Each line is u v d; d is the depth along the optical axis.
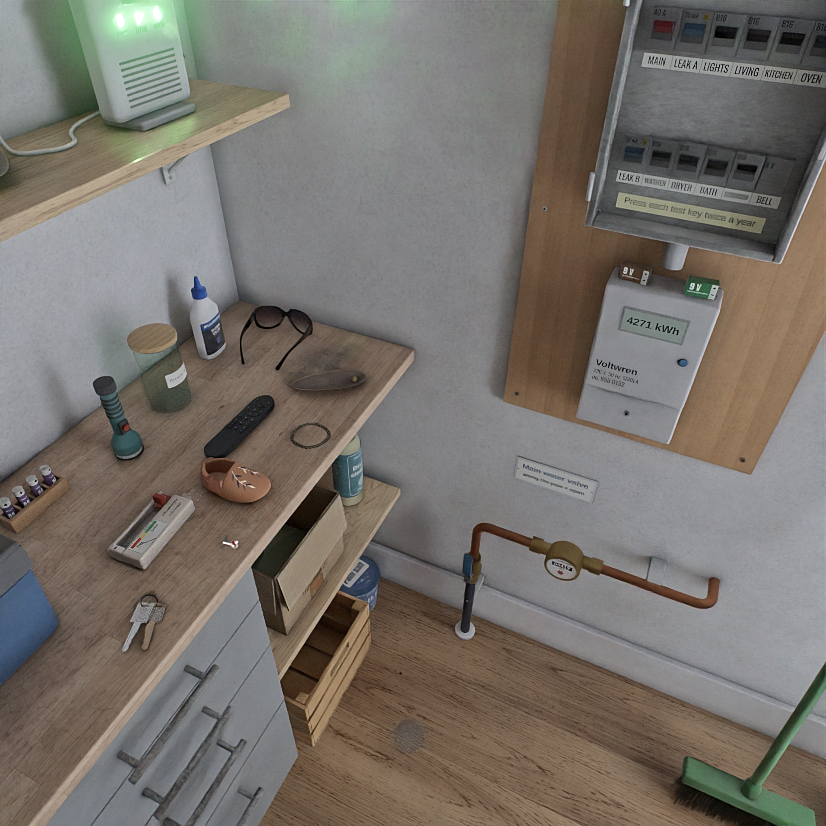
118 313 1.189
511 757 1.560
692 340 1.000
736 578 1.367
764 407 1.091
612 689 1.692
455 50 0.978
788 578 1.307
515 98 0.982
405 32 0.993
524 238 1.112
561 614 1.701
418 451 1.558
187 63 1.168
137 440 1.097
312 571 1.311
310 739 1.524
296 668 1.710
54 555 0.951
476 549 1.553
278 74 1.125
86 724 0.768
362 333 1.406
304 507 1.446
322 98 1.117
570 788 1.510
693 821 1.462
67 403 1.142
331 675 1.529
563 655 1.763
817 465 1.131
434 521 1.696
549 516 1.498
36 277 1.015
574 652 1.747
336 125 1.136
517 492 1.496
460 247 1.176
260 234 1.362
